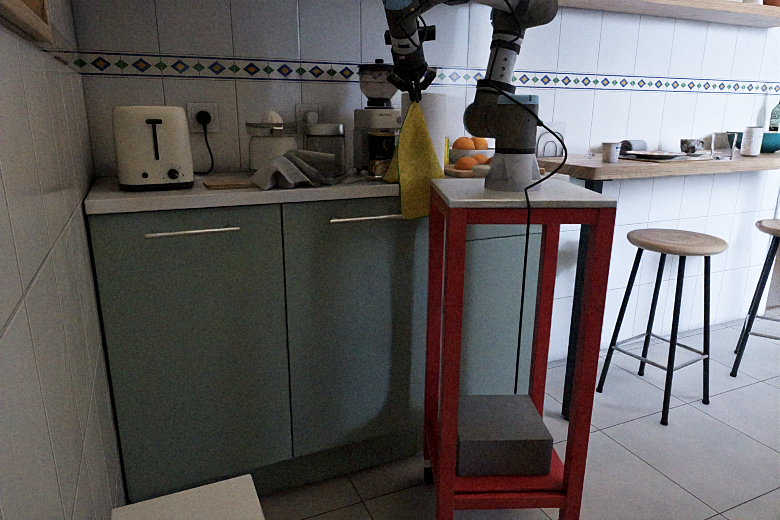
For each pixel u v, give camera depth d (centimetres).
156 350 127.7
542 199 109.2
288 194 129.8
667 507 154.5
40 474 53.5
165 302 125.8
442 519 128.5
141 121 121.6
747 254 284.1
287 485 159.5
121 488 126.7
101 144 150.3
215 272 128.8
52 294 70.1
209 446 139.2
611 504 155.5
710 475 168.2
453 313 114.5
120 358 124.7
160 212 120.5
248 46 159.6
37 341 58.7
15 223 54.9
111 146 151.4
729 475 168.3
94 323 111.1
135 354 125.9
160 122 120.8
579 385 120.5
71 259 89.8
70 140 106.1
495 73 127.1
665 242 189.3
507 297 167.8
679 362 244.1
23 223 58.4
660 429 192.4
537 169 121.5
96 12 142.3
